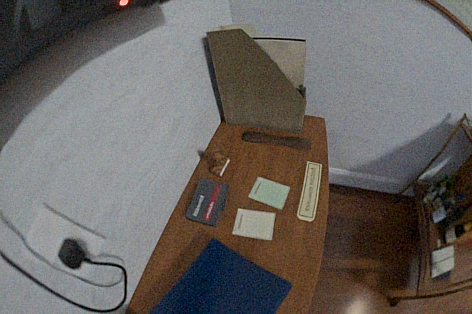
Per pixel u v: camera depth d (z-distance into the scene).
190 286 0.244
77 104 0.152
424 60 0.254
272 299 0.208
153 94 0.279
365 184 0.889
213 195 0.390
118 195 0.238
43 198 0.117
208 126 0.511
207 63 0.431
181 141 0.392
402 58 0.320
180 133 0.382
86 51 0.140
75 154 0.161
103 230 0.208
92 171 0.189
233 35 0.331
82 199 0.174
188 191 0.426
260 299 0.212
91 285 0.165
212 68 0.464
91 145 0.183
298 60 0.328
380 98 0.492
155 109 0.292
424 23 0.156
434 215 0.384
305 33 0.460
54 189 0.133
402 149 0.586
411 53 0.280
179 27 0.289
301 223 0.323
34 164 0.106
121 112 0.223
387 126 0.559
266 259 0.289
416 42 0.235
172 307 0.215
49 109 0.117
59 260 0.118
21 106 0.081
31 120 0.097
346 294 0.539
